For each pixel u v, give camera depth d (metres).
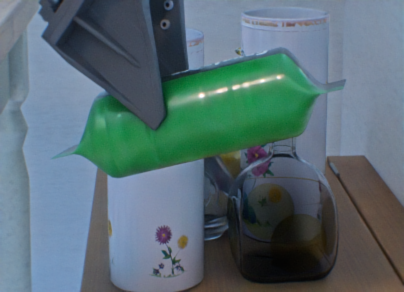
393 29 1.647
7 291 1.629
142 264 1.254
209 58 2.050
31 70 2.033
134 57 0.641
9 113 1.572
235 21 2.038
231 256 1.386
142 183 1.231
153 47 0.636
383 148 1.728
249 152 1.423
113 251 1.279
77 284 2.136
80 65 0.638
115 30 0.640
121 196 1.248
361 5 1.885
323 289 1.280
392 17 1.652
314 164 1.418
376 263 1.362
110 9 0.638
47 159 2.074
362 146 1.894
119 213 1.256
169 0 0.688
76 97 2.050
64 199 2.094
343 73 2.064
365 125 1.866
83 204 2.099
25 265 1.629
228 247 1.418
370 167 1.787
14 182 1.589
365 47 1.856
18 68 1.547
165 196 1.235
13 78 1.549
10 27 1.255
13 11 1.290
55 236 2.110
